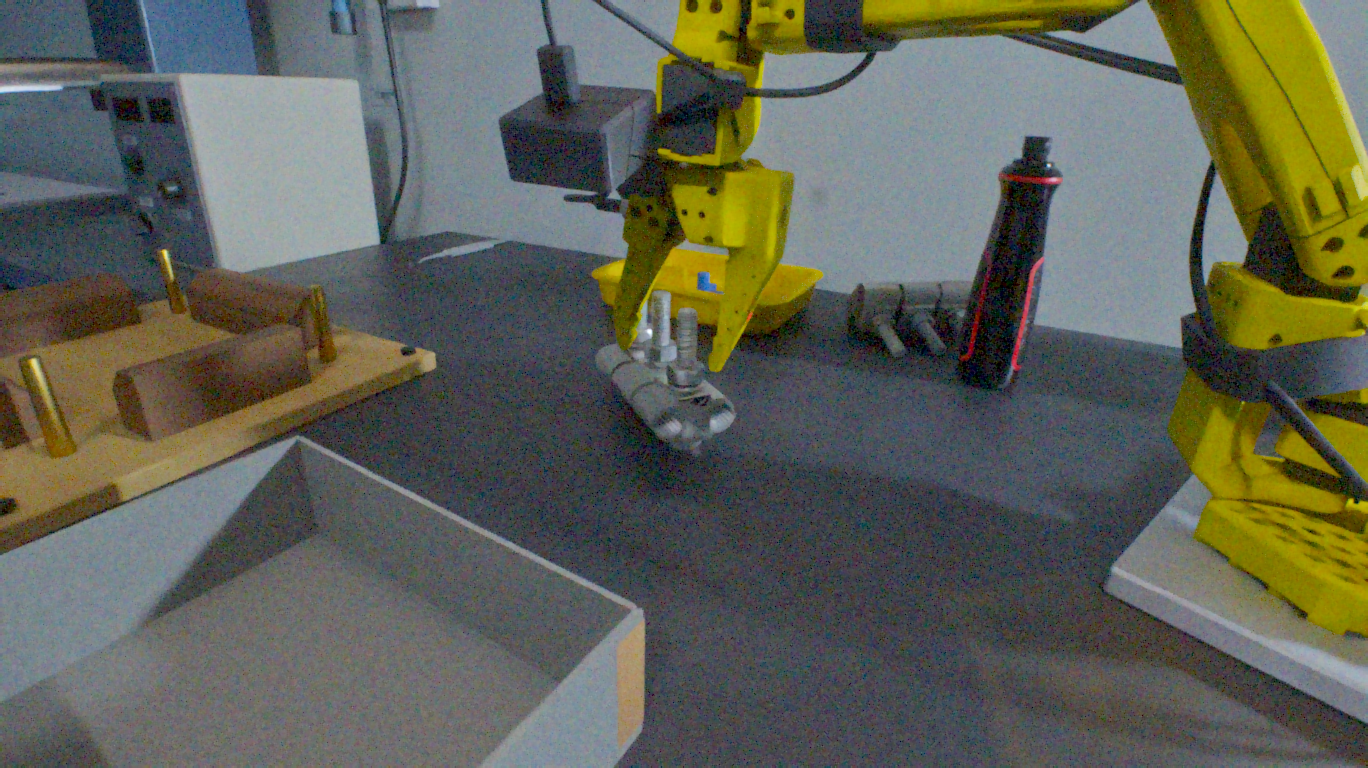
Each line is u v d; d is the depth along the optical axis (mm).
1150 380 440
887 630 222
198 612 215
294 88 696
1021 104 513
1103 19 211
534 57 709
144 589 206
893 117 560
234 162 658
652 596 234
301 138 715
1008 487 309
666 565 250
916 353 474
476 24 730
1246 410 233
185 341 419
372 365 392
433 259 680
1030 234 379
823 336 502
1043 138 366
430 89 792
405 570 227
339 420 350
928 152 556
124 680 188
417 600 225
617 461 321
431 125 810
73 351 397
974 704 195
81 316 416
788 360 454
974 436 357
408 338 470
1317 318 207
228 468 222
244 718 179
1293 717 190
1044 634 222
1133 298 519
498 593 198
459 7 734
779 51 267
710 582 242
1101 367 460
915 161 563
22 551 176
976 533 275
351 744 174
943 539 270
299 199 727
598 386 403
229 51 805
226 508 224
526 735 133
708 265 621
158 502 205
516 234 789
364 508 229
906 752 179
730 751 178
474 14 727
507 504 284
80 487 262
